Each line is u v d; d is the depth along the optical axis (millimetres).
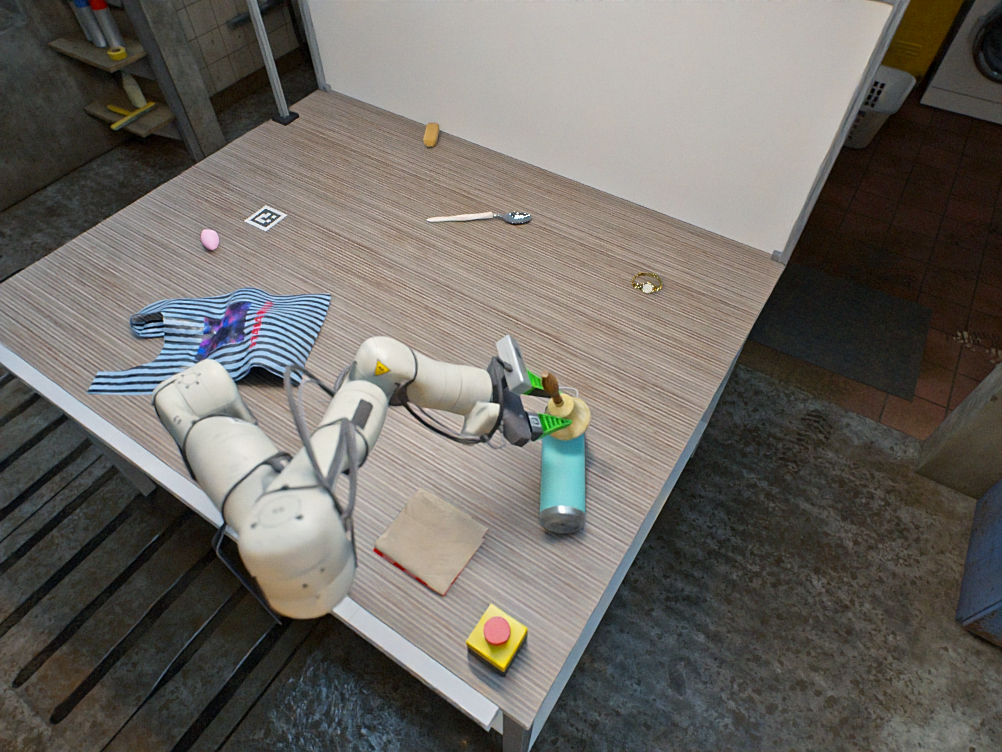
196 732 1697
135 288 1471
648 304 1436
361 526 1106
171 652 1815
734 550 2000
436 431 948
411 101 1866
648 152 1541
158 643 1830
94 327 1396
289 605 582
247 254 1543
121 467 1955
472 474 1168
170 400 861
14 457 2222
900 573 1954
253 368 1324
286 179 1732
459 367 932
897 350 2501
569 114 1593
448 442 1211
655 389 1288
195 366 908
